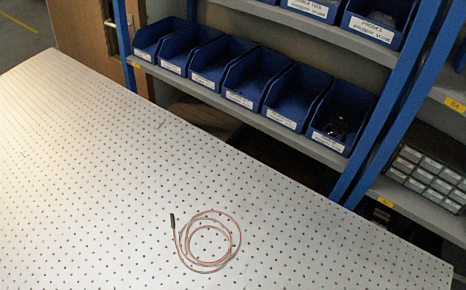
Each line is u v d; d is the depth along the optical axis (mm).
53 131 843
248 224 698
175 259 615
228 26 1278
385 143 661
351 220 730
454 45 747
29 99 945
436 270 630
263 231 688
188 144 865
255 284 593
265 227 697
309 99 984
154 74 1038
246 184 783
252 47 1054
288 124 855
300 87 1031
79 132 853
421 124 772
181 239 651
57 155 778
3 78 1032
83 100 964
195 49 972
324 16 601
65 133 843
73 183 718
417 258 656
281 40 1171
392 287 600
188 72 980
